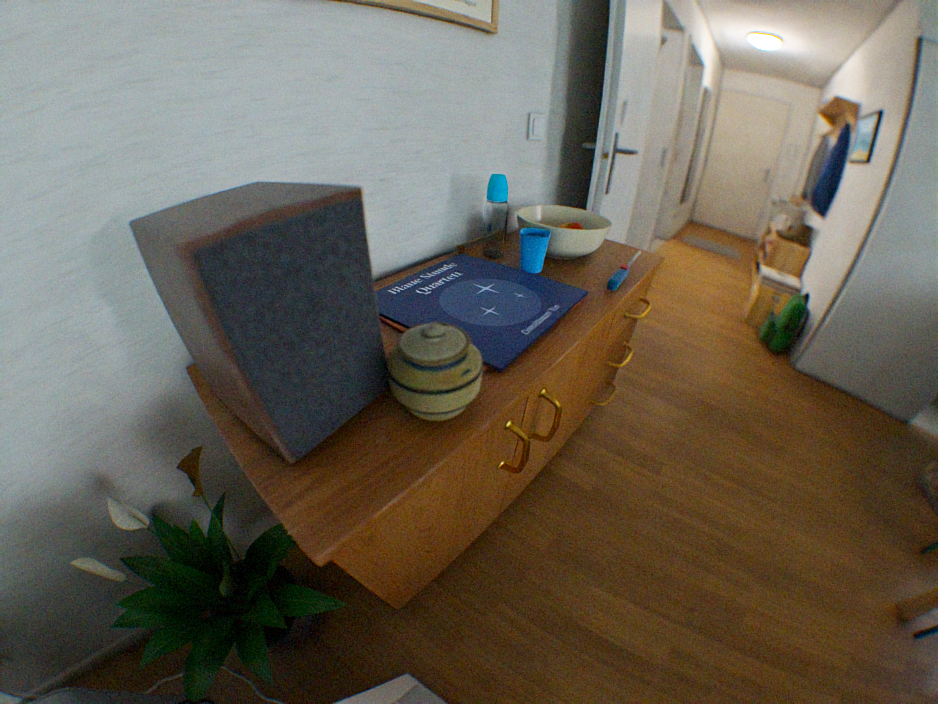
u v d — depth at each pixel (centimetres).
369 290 34.6
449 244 87.8
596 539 92.7
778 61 207.4
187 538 46.5
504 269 75.1
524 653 64.6
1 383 24.5
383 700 30.9
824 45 130.7
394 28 46.5
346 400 37.8
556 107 93.1
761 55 210.2
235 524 70.4
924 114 56.4
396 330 57.3
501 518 100.2
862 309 119.7
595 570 84.1
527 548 91.4
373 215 66.4
